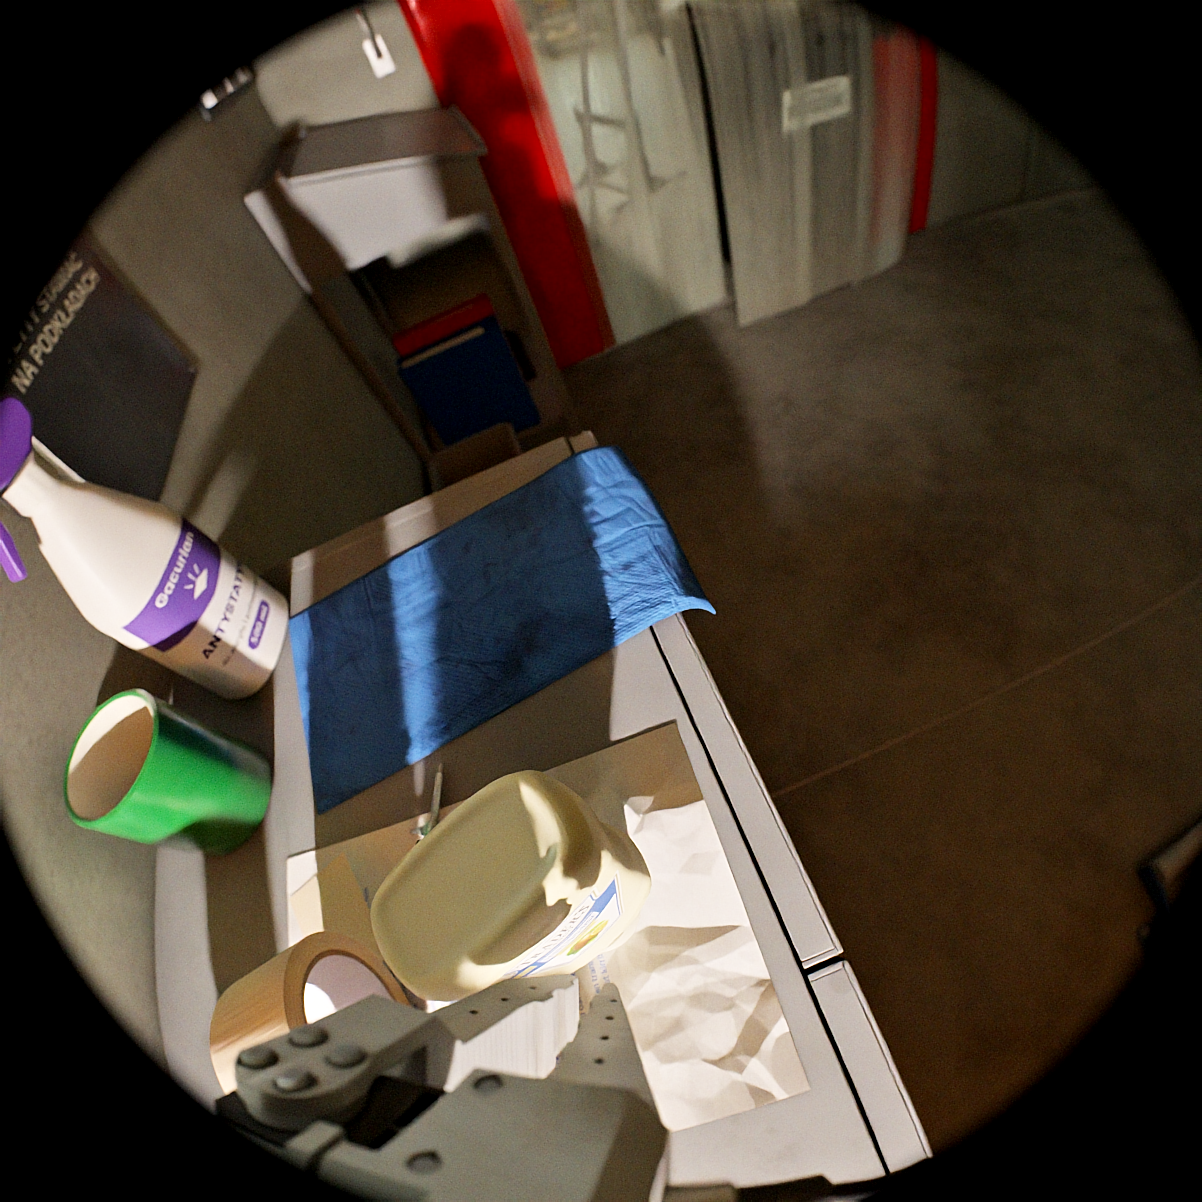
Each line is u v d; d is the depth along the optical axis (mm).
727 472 1785
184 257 680
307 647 408
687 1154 208
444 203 1090
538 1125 70
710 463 1823
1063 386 1637
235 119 1029
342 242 1082
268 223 1004
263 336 855
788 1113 208
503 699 344
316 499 835
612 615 355
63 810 295
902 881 1099
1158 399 1521
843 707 1317
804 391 1890
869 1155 190
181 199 710
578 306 2077
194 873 335
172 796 282
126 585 302
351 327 1388
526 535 411
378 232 1091
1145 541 1316
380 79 1348
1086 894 984
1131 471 1427
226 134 955
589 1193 56
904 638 1365
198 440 592
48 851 271
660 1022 239
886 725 1270
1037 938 973
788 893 258
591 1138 67
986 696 1243
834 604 1459
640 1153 68
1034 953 961
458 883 152
